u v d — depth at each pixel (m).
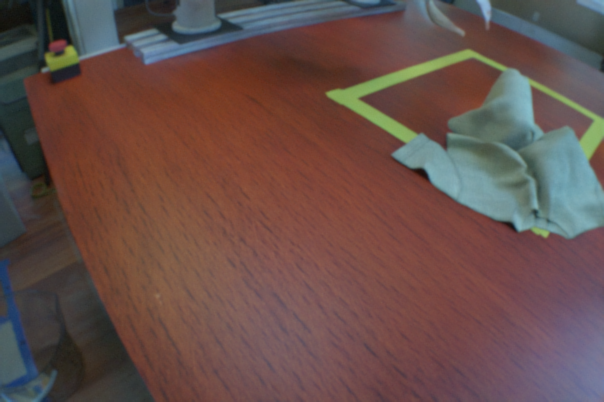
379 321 0.369
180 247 0.420
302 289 0.393
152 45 0.821
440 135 0.642
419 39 1.035
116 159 0.528
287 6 1.087
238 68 0.780
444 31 1.137
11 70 1.276
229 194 0.491
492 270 0.426
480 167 0.568
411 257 0.435
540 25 3.993
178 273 0.393
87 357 1.006
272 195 0.496
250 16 0.978
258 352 0.336
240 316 0.363
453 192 0.521
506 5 4.213
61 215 1.426
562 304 0.390
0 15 1.382
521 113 0.545
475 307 0.386
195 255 0.414
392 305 0.385
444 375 0.326
